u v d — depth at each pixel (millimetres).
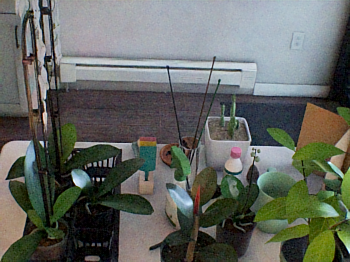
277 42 3444
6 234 1554
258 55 3490
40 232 1405
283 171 1866
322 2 3304
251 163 1889
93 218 1491
